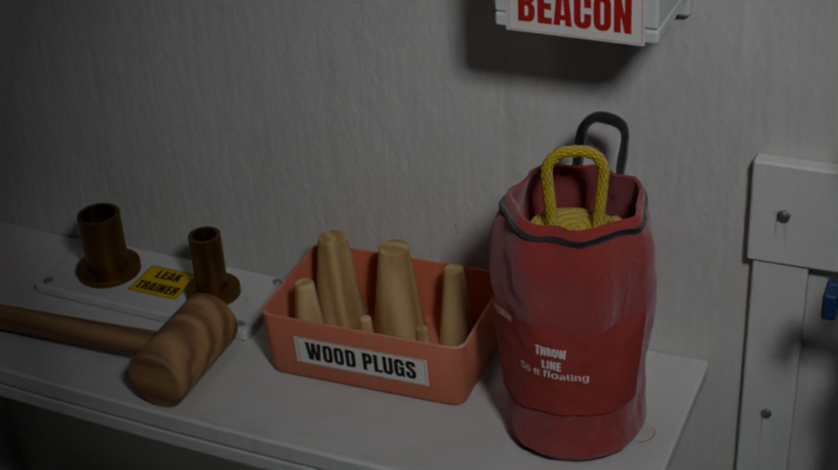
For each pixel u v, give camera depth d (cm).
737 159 120.9
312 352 126.7
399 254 129.0
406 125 129.8
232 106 135.2
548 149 126.3
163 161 141.4
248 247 143.1
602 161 110.1
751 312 126.1
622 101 121.7
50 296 140.2
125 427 123.2
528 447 118.8
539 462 118.7
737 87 117.7
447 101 127.2
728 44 116.1
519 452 119.9
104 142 142.8
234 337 131.6
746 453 133.9
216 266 136.2
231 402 125.4
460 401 125.0
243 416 123.7
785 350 126.9
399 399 126.3
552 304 109.8
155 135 140.1
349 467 116.0
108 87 139.1
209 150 138.7
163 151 140.7
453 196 131.9
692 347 131.7
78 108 141.8
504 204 112.1
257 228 141.5
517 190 114.0
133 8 133.4
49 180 148.1
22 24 139.0
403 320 131.5
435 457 119.2
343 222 137.6
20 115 145.0
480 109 126.5
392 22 125.1
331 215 137.6
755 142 119.6
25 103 144.0
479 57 124.0
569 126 124.5
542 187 111.4
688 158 122.3
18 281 142.6
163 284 140.4
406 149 131.1
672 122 121.1
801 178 117.8
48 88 141.9
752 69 116.5
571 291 108.6
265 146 136.2
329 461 116.4
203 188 141.3
